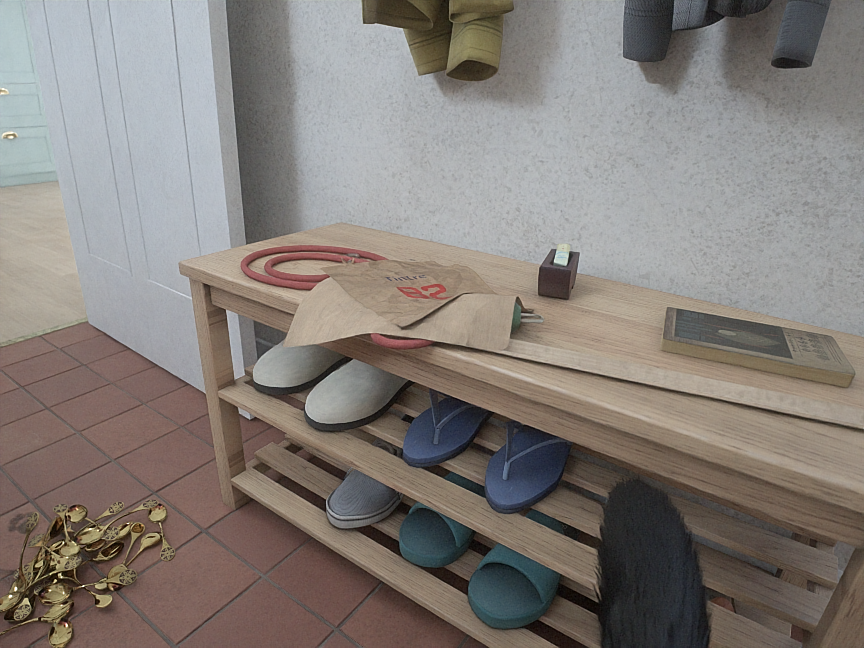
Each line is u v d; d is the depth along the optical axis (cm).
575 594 81.4
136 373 138.4
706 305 70.3
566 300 70.0
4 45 349.5
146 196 118.4
